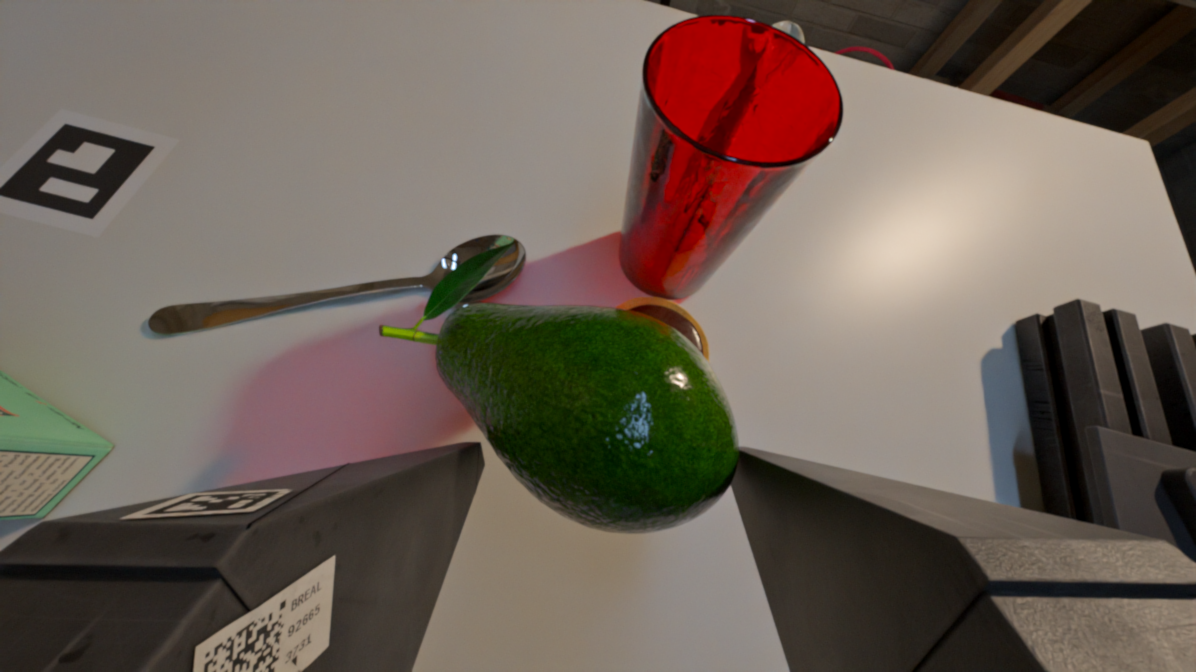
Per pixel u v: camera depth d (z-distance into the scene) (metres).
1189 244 1.438
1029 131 0.375
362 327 0.243
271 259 0.252
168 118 0.279
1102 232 0.339
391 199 0.276
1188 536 0.204
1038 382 0.269
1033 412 0.267
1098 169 0.367
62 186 0.253
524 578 0.206
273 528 0.051
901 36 1.401
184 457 0.209
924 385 0.270
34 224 0.243
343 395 0.228
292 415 0.222
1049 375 0.265
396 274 0.257
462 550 0.208
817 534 0.080
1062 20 0.978
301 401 0.225
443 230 0.272
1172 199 1.513
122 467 0.204
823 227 0.309
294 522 0.055
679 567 0.216
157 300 0.235
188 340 0.229
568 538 0.215
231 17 0.318
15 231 0.240
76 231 0.244
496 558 0.208
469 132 0.304
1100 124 1.512
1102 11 1.230
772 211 0.309
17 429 0.172
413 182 0.283
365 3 0.340
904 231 0.316
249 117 0.287
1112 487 0.209
